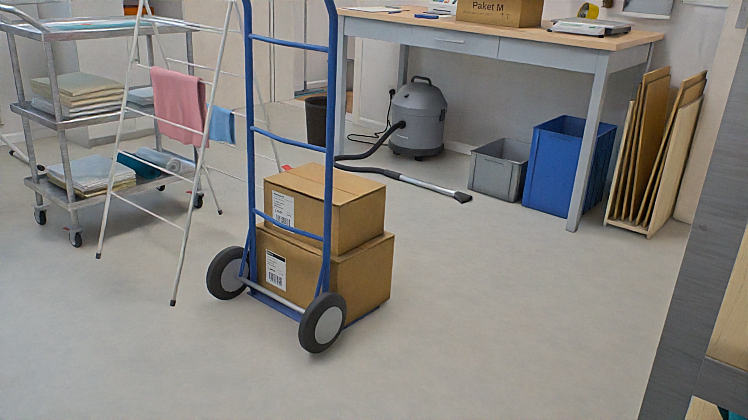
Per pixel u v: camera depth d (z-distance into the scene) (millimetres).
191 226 2698
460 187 3333
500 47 2828
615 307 2237
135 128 3795
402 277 2365
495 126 3737
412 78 3682
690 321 483
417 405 1694
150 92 2657
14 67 2350
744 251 673
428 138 3637
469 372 1841
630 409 1723
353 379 1784
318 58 5510
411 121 3595
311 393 1718
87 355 1825
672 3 2882
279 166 2280
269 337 1956
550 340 2019
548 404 1725
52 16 3451
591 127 2650
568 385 1808
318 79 5587
